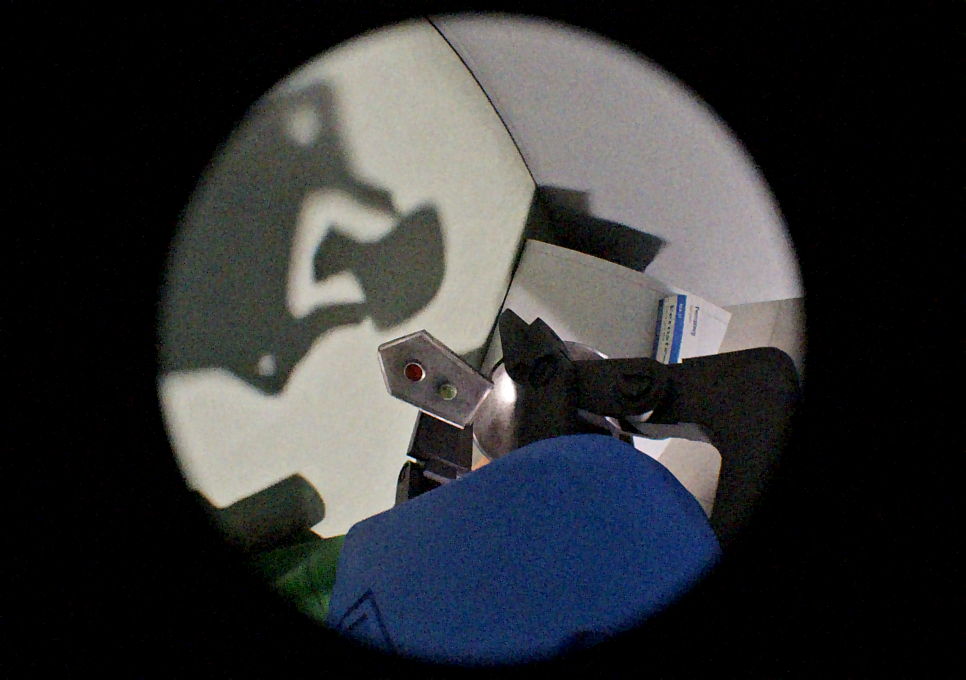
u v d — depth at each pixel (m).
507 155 0.197
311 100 0.054
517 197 0.252
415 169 0.125
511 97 0.126
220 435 0.073
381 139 0.096
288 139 0.058
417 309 0.190
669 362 0.186
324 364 0.130
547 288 0.311
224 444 0.076
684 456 0.650
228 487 0.077
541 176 0.245
